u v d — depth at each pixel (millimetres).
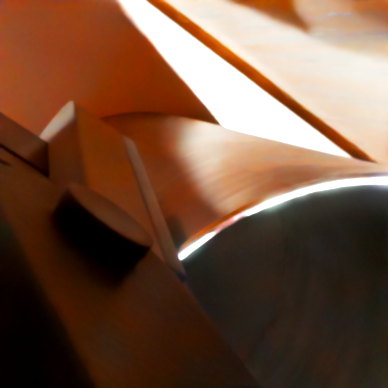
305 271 142
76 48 138
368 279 121
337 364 127
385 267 115
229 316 149
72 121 78
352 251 124
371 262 118
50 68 138
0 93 136
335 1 89
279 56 124
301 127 149
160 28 141
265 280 150
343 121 137
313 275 139
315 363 133
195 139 99
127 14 139
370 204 107
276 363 143
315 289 139
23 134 80
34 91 137
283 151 83
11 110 137
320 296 137
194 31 144
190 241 65
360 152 151
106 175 66
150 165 92
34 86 137
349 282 127
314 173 70
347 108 127
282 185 68
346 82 115
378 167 73
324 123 147
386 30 88
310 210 133
